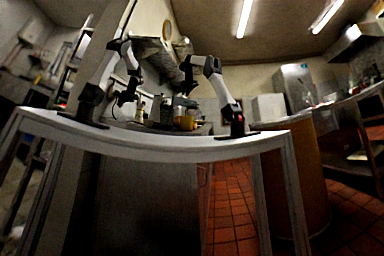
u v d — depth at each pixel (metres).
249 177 1.164
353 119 2.167
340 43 2.859
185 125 0.630
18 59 1.038
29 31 1.292
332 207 0.361
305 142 0.698
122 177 0.298
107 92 0.601
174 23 2.391
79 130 0.179
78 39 0.831
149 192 0.284
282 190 0.469
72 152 0.253
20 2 1.199
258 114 2.611
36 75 1.240
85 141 0.170
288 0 2.365
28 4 1.380
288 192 0.246
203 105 3.040
